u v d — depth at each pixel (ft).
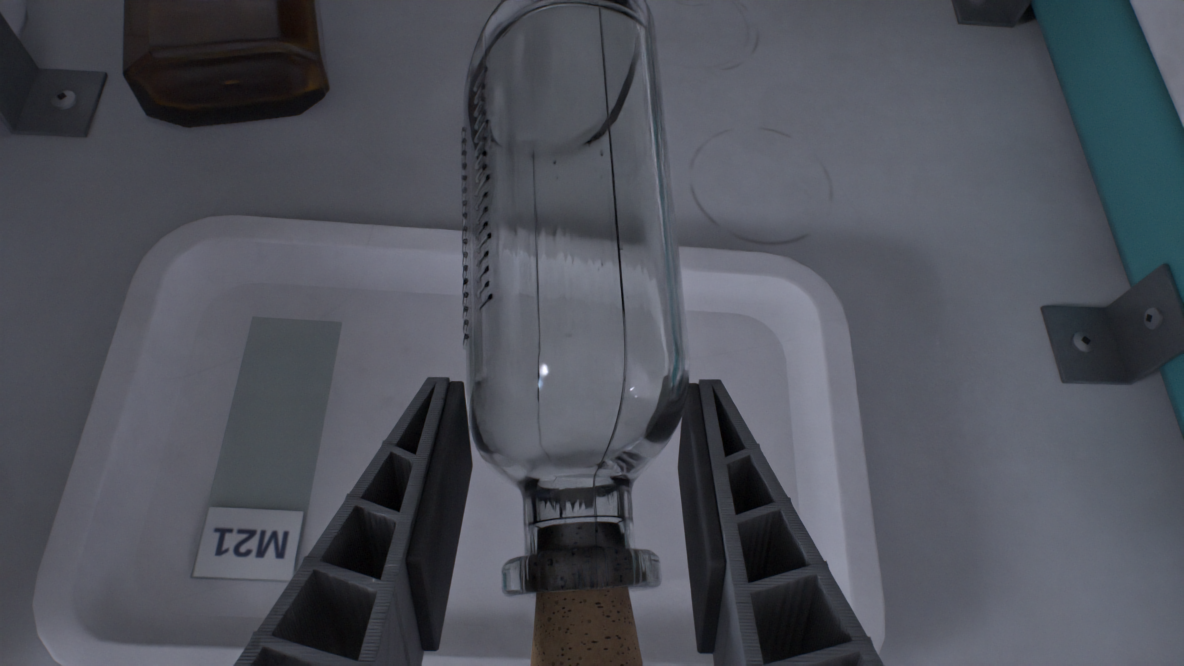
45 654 0.672
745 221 0.931
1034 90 1.066
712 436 0.343
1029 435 0.842
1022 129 1.033
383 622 0.265
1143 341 0.855
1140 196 0.874
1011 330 0.897
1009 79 1.070
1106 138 0.928
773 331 0.858
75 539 0.671
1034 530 0.796
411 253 0.825
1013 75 1.074
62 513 0.679
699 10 1.076
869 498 0.748
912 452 0.822
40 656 0.671
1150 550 0.798
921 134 1.014
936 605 0.755
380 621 0.266
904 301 0.901
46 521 0.719
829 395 0.793
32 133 0.894
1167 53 0.842
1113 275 0.943
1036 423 0.849
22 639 0.676
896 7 1.113
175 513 0.722
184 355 0.787
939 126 1.022
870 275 0.913
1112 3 0.929
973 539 0.787
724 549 0.298
